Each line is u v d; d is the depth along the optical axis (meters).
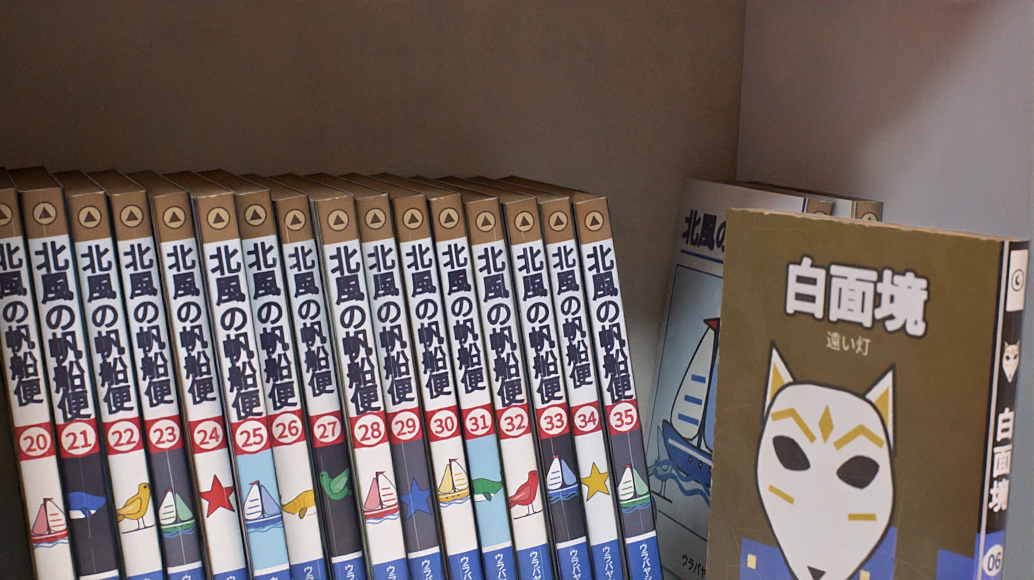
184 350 0.558
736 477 0.564
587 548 0.626
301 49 0.675
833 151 0.669
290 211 0.567
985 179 0.573
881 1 0.634
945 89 0.595
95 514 0.555
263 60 0.670
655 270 0.745
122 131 0.655
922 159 0.609
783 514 0.549
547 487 0.616
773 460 0.551
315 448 0.584
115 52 0.649
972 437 0.490
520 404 0.608
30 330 0.538
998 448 0.487
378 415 0.583
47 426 0.545
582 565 0.625
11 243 0.532
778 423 0.548
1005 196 0.562
